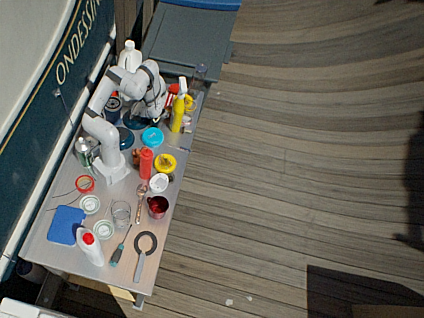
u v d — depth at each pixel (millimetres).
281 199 2193
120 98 1359
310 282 1940
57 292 1789
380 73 2623
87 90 2193
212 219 2126
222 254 2019
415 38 2701
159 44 1598
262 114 2534
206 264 1990
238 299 1896
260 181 2262
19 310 973
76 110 2106
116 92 1374
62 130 2002
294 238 2066
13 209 1643
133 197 1203
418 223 2109
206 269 1976
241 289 1922
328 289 1922
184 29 1641
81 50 1946
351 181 2252
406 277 1975
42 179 1870
